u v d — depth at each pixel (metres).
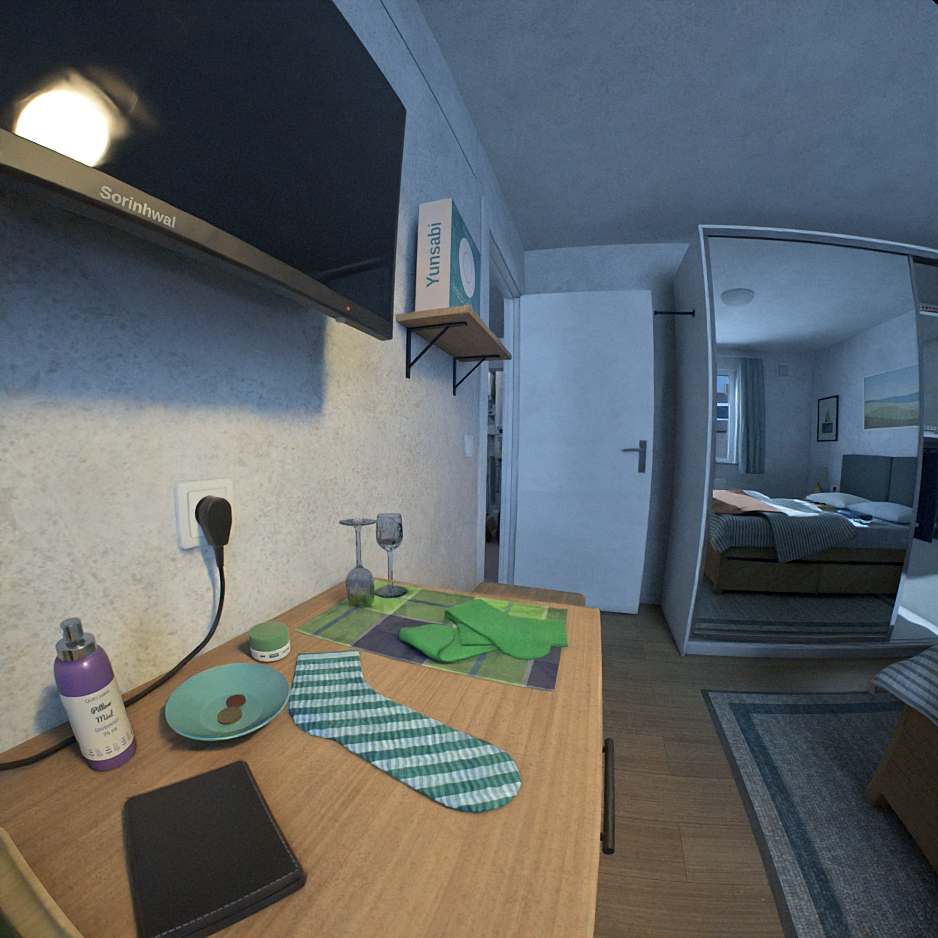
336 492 0.653
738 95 0.878
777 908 0.448
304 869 0.154
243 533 0.458
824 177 1.132
